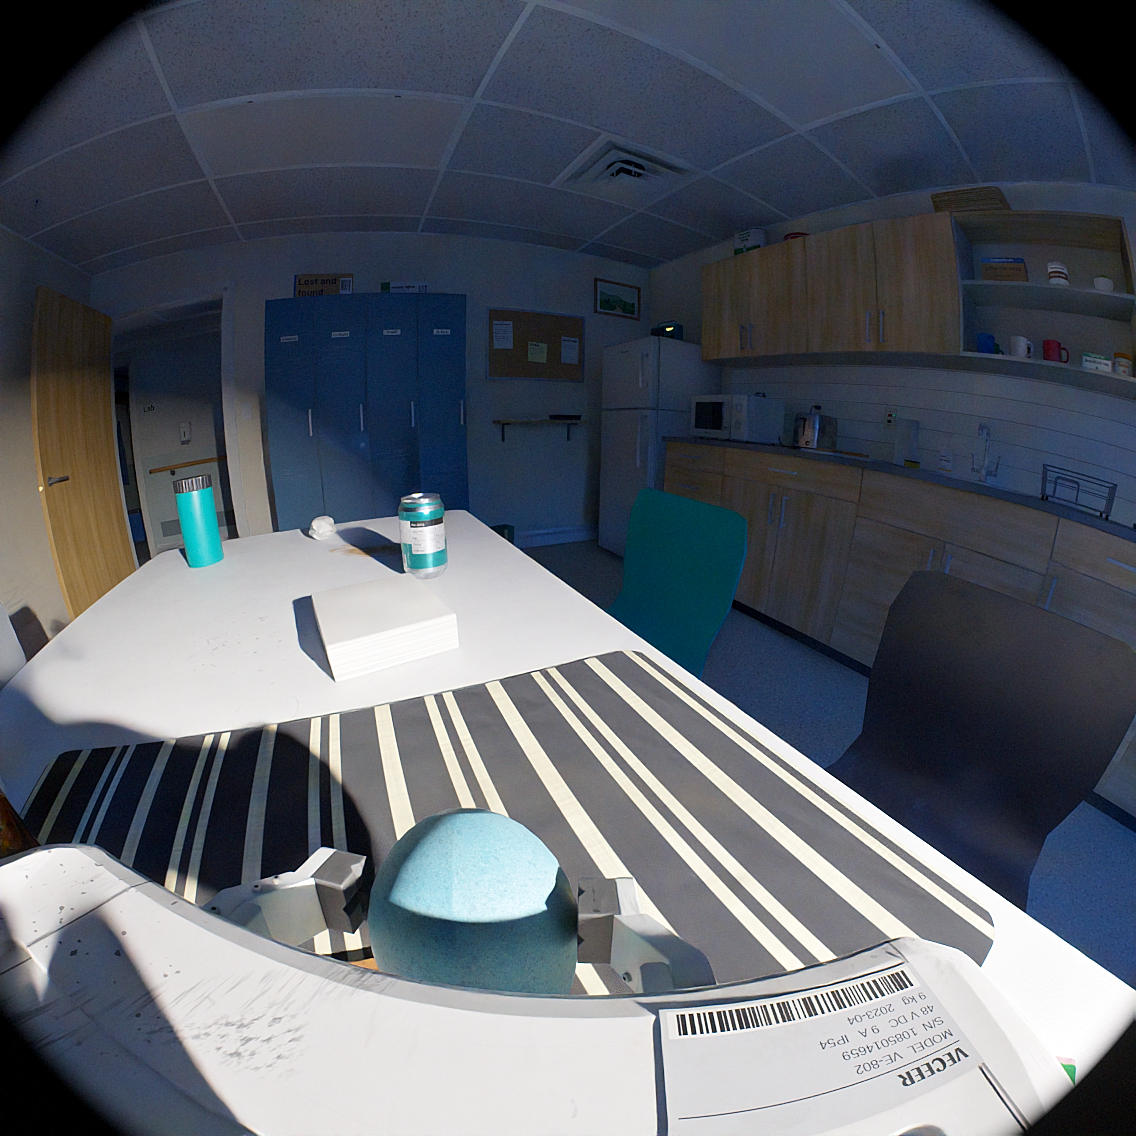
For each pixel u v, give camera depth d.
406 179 1.574
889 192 1.240
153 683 0.298
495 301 2.692
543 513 3.420
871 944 0.123
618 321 3.152
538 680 0.353
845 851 0.178
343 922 0.080
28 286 0.683
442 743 0.274
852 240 1.357
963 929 0.110
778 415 2.222
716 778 0.244
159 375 2.733
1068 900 0.412
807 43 0.518
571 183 1.769
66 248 0.817
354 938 0.137
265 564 0.652
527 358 2.934
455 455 2.530
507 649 0.410
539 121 1.197
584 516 3.598
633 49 0.733
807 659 1.773
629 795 0.234
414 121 1.093
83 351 1.236
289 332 1.841
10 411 0.832
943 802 0.425
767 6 0.409
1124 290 0.455
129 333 2.393
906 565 1.340
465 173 1.600
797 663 1.745
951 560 1.167
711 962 0.133
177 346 2.735
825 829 0.195
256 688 0.318
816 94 0.762
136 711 0.255
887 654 0.530
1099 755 0.238
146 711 0.259
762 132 1.107
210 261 1.697
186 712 0.270
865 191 1.315
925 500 1.230
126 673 0.303
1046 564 0.838
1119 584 0.596
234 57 0.401
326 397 2.069
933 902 0.131
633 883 0.090
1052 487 1.054
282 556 0.696
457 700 0.322
